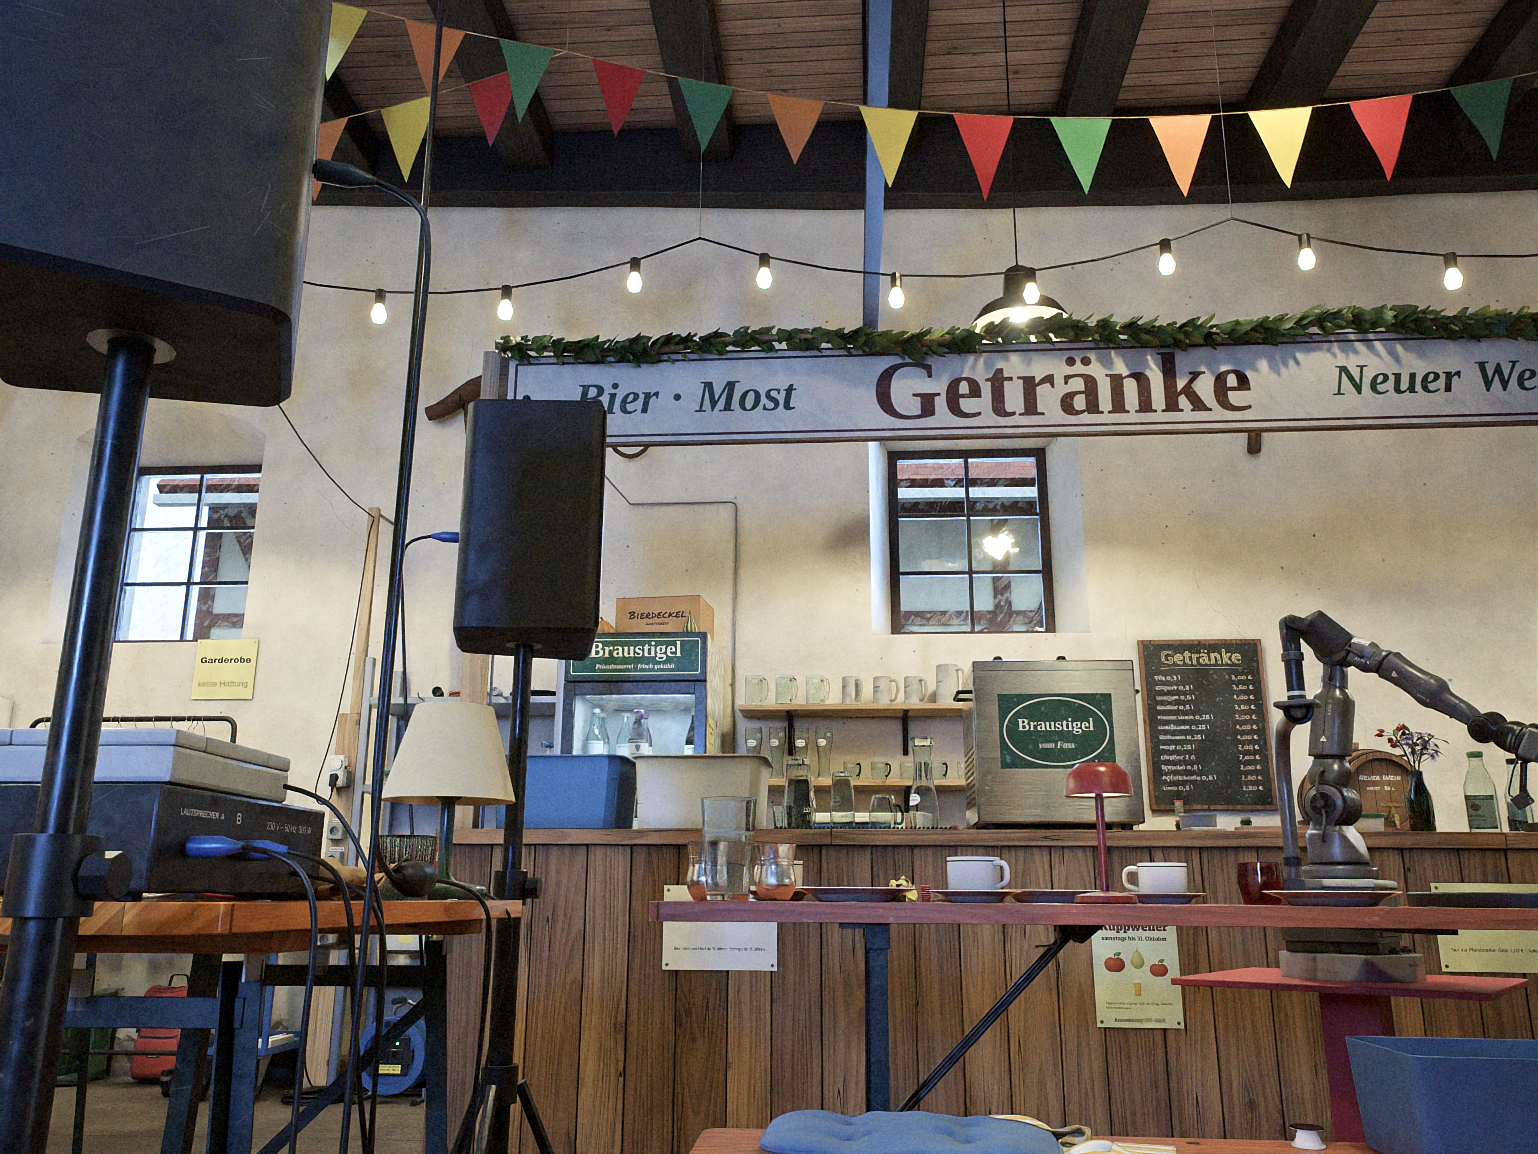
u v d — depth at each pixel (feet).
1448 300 19.200
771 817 17.938
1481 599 17.943
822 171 20.125
